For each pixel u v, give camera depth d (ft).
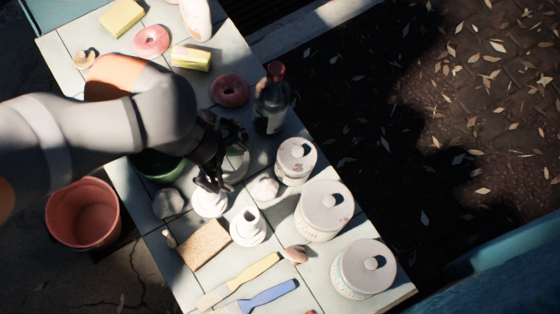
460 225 5.022
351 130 5.349
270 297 3.506
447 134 5.310
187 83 2.509
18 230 6.474
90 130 2.212
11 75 7.126
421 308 3.146
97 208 6.495
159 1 4.282
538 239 3.377
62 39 4.208
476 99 5.414
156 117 2.357
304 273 3.590
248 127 3.926
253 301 3.501
